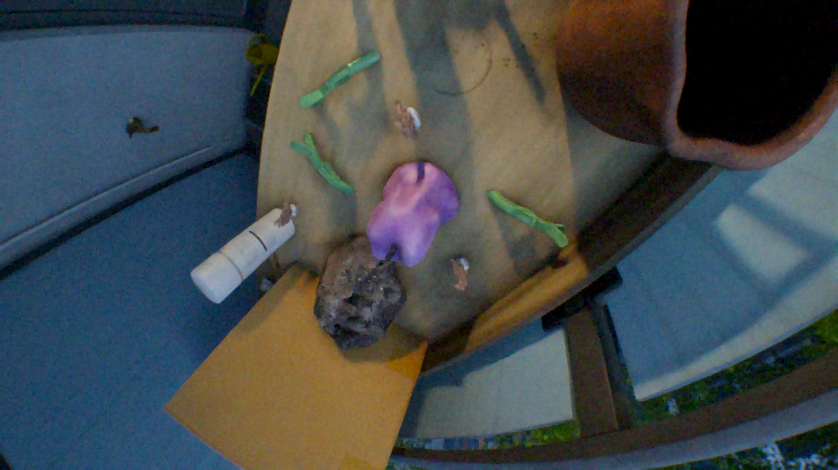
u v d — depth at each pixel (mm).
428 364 454
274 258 521
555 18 171
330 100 290
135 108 690
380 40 233
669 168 175
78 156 546
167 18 673
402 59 239
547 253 304
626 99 89
